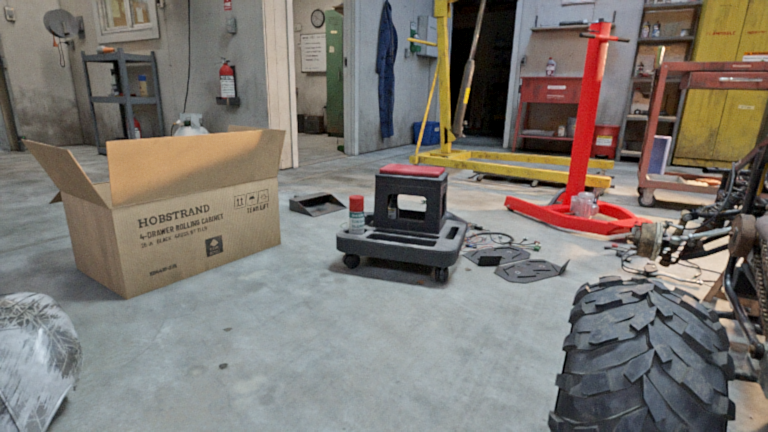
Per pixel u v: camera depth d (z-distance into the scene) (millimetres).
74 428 785
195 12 3402
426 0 5293
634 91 4562
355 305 1279
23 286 1346
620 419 462
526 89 4662
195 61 3543
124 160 1172
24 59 4243
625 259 1560
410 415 842
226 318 1188
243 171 1539
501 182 3191
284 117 3415
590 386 485
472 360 1023
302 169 3550
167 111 3906
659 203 2647
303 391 903
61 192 1402
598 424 475
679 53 4268
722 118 3886
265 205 1670
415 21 5126
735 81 2148
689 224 2204
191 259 1437
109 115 4441
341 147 4702
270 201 1688
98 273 1370
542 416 845
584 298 603
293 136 3522
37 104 4404
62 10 4114
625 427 453
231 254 1575
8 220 2016
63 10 4121
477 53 8380
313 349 1053
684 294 582
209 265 1502
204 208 1443
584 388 490
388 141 5021
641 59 4446
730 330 1178
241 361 999
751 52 3668
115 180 1171
